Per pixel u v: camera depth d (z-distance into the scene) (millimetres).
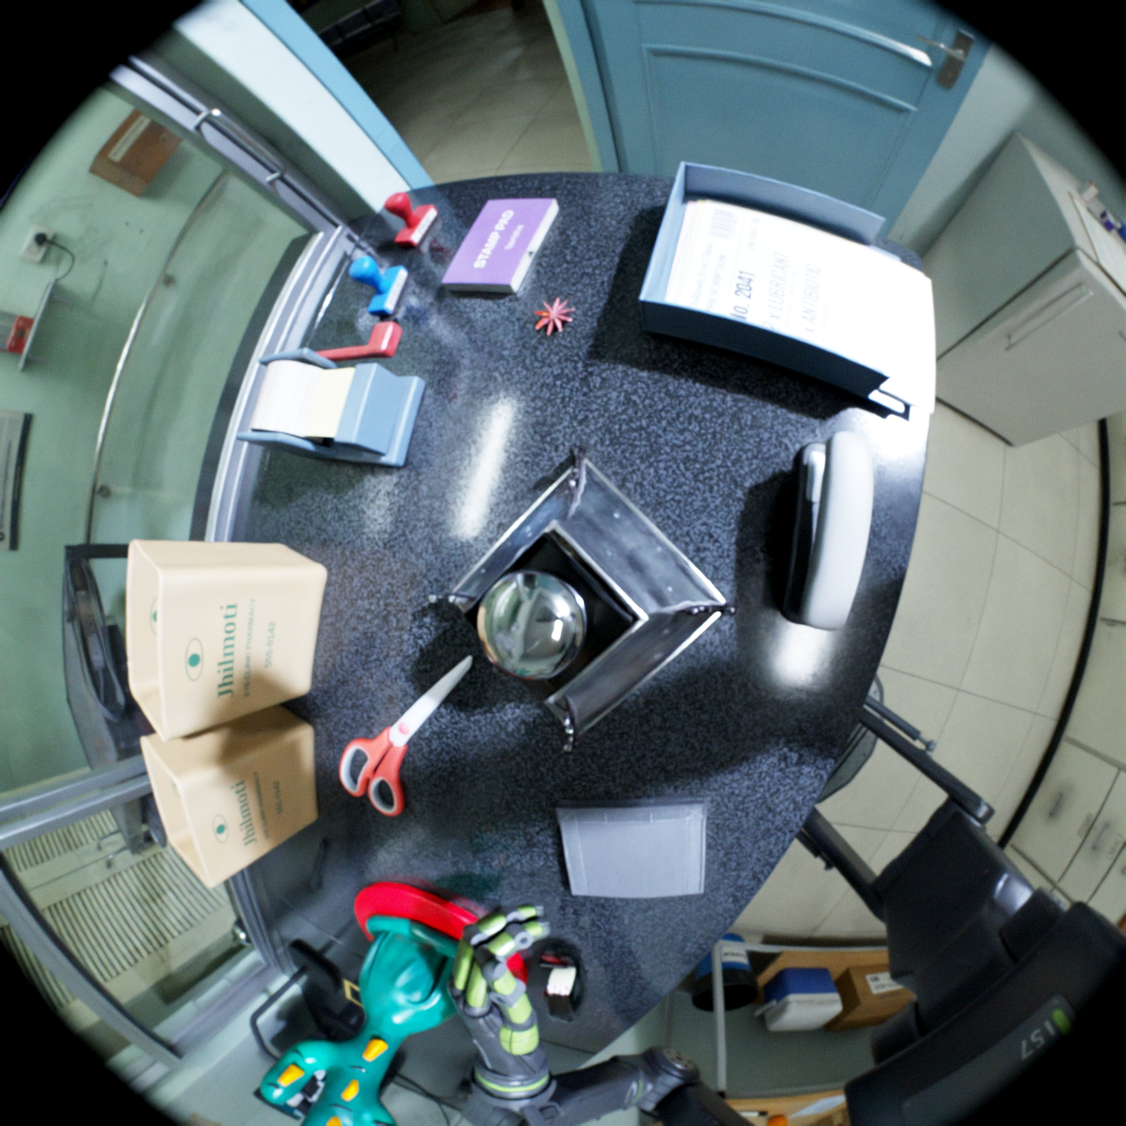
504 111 1257
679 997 1039
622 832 257
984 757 903
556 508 249
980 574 927
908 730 582
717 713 255
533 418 277
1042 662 832
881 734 618
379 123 226
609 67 480
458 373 290
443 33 1396
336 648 323
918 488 217
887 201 594
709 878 256
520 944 182
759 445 244
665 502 260
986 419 825
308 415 257
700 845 249
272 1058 168
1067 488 771
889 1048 104
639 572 232
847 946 1008
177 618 179
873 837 1018
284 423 243
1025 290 351
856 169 548
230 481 344
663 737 263
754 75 387
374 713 316
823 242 206
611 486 263
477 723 293
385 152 264
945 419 939
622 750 270
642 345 259
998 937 115
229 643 228
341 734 327
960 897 225
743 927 1127
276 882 390
